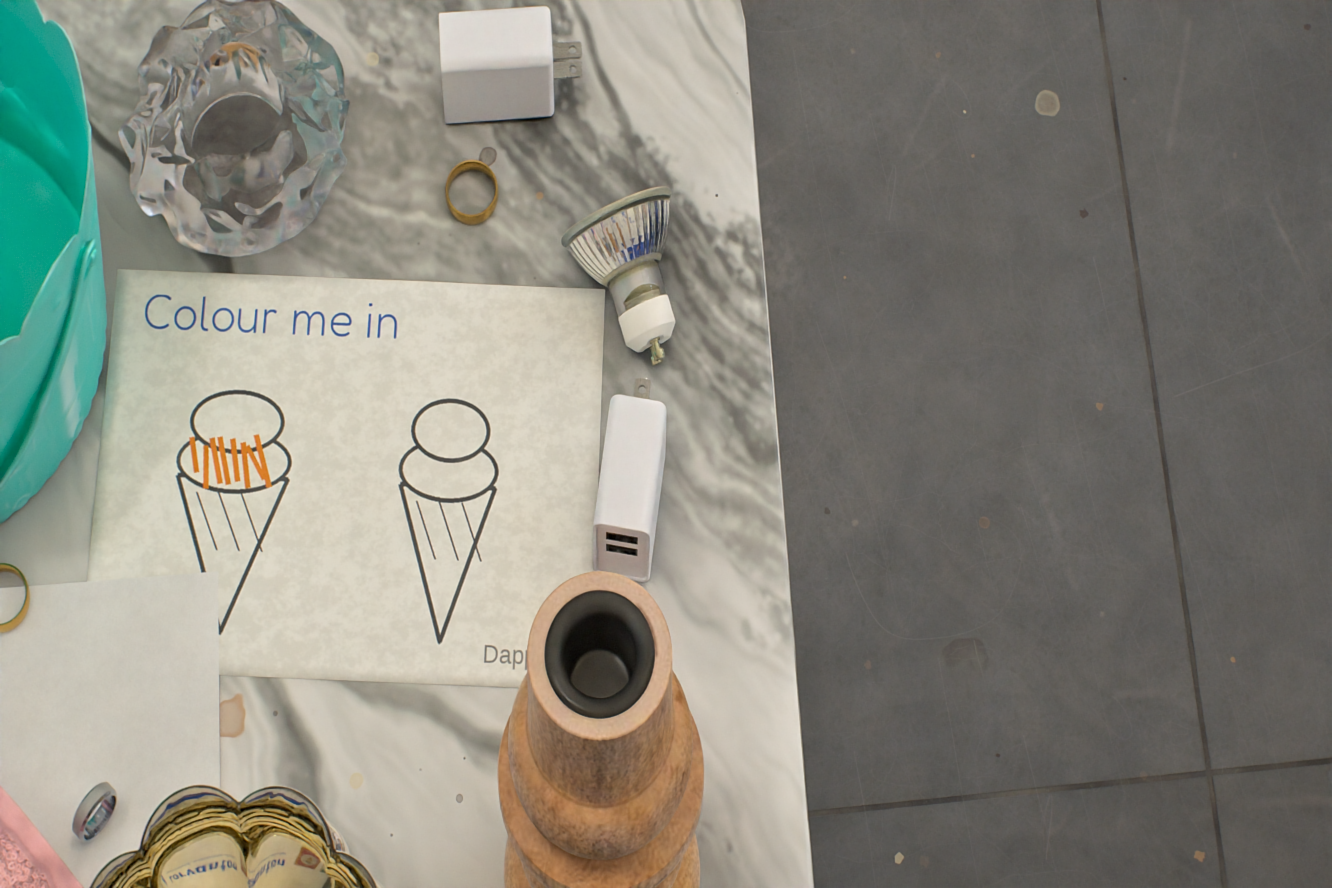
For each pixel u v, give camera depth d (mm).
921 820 2028
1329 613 2085
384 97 1354
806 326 2156
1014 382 2143
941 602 2083
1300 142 2214
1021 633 2076
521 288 1322
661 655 1046
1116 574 2093
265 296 1318
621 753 1047
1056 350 2152
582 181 1341
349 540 1279
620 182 1341
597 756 1046
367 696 1255
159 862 1184
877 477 2116
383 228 1331
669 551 1280
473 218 1328
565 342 1313
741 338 1315
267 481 1288
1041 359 2149
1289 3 2255
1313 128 2218
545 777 1080
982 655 2070
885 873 2015
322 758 1245
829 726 2051
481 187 1339
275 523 1281
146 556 1275
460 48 1317
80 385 1271
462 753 1247
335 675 1258
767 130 2211
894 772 2040
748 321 1318
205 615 1266
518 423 1299
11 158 1337
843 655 2069
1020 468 2120
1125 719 2055
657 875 1111
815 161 2203
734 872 1231
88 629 1263
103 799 1216
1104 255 2179
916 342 2153
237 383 1304
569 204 1337
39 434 1252
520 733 1089
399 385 1304
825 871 2015
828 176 2199
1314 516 2110
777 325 2156
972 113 2218
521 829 1112
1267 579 2093
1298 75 2234
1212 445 2128
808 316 2159
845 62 2232
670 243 1331
